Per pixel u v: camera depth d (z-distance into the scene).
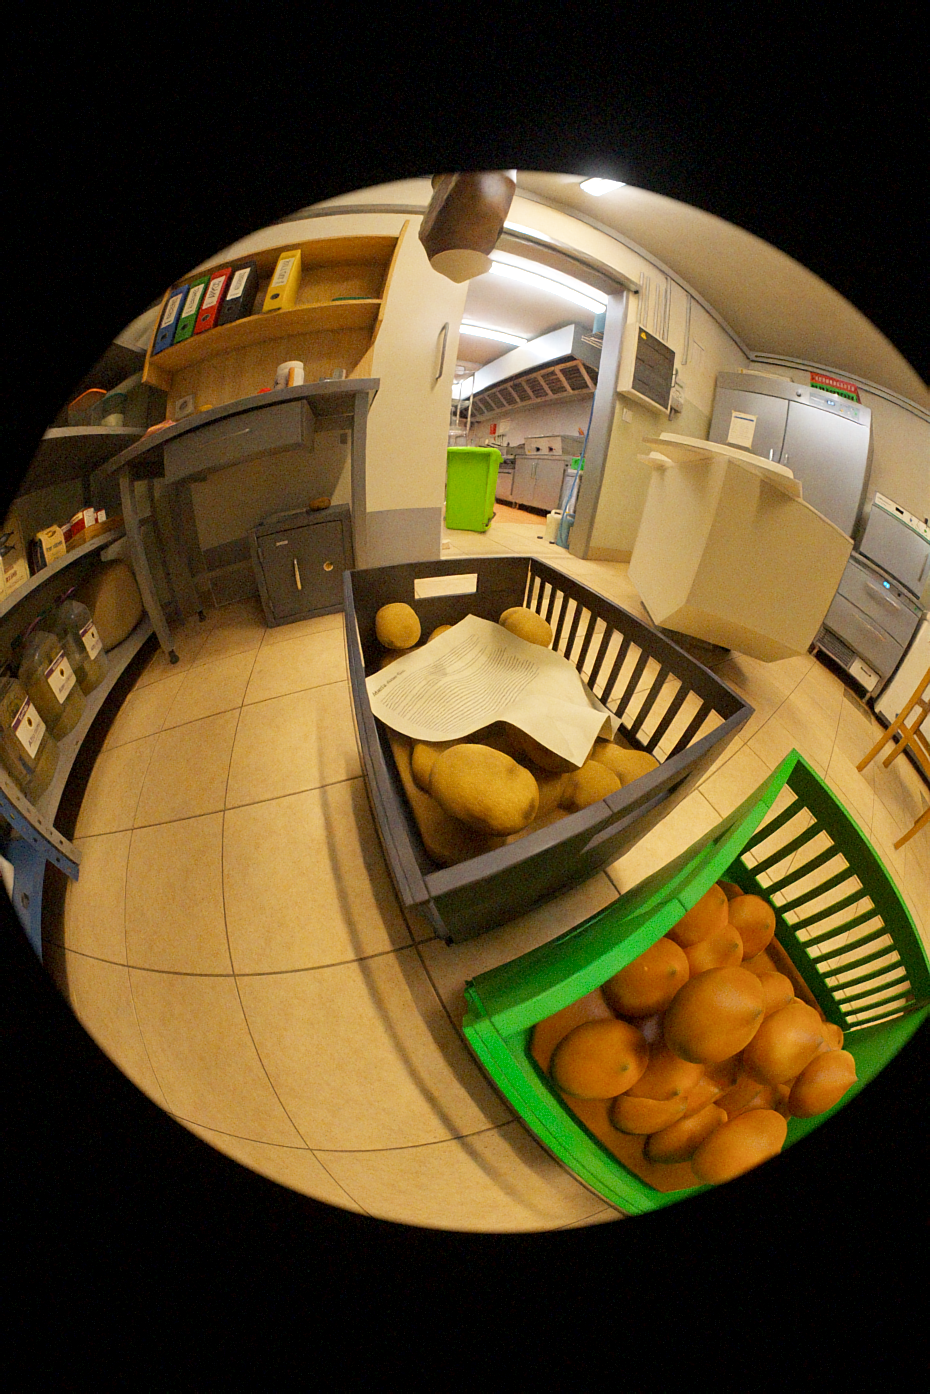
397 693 0.331
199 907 0.238
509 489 3.937
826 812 0.144
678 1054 0.069
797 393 0.556
